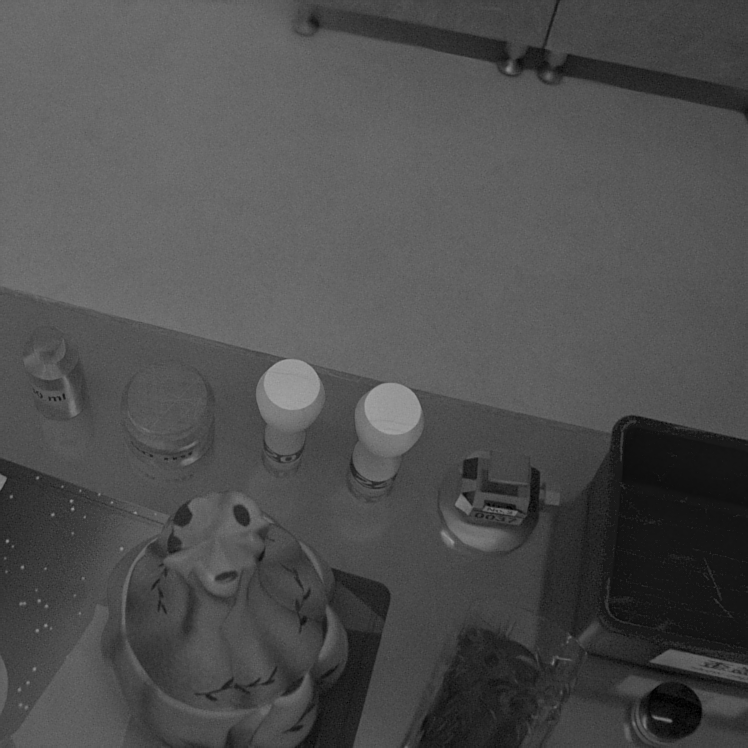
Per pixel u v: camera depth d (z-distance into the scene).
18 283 1.640
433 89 1.885
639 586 0.582
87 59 1.943
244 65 1.928
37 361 0.622
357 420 0.579
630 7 1.663
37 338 0.615
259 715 0.473
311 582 0.494
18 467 0.639
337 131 1.827
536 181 1.750
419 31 1.977
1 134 1.832
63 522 0.616
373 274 1.642
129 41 1.971
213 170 1.777
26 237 1.695
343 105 1.864
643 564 0.590
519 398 1.500
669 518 0.607
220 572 0.438
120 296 1.623
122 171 1.778
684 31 1.665
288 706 0.475
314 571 0.503
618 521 0.608
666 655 0.526
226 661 0.461
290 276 1.642
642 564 0.590
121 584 0.516
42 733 0.538
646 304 1.594
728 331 1.558
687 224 1.687
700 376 1.511
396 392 0.577
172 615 0.471
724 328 1.561
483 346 1.556
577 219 1.699
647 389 1.502
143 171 1.778
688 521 0.605
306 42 1.963
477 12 1.763
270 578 0.473
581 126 1.824
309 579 0.495
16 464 0.640
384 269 1.647
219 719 0.472
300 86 1.894
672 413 1.475
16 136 1.829
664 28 1.673
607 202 1.719
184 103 1.872
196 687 0.463
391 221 1.705
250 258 1.665
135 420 0.619
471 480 0.590
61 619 0.579
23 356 0.629
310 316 1.596
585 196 1.728
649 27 1.680
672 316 1.578
